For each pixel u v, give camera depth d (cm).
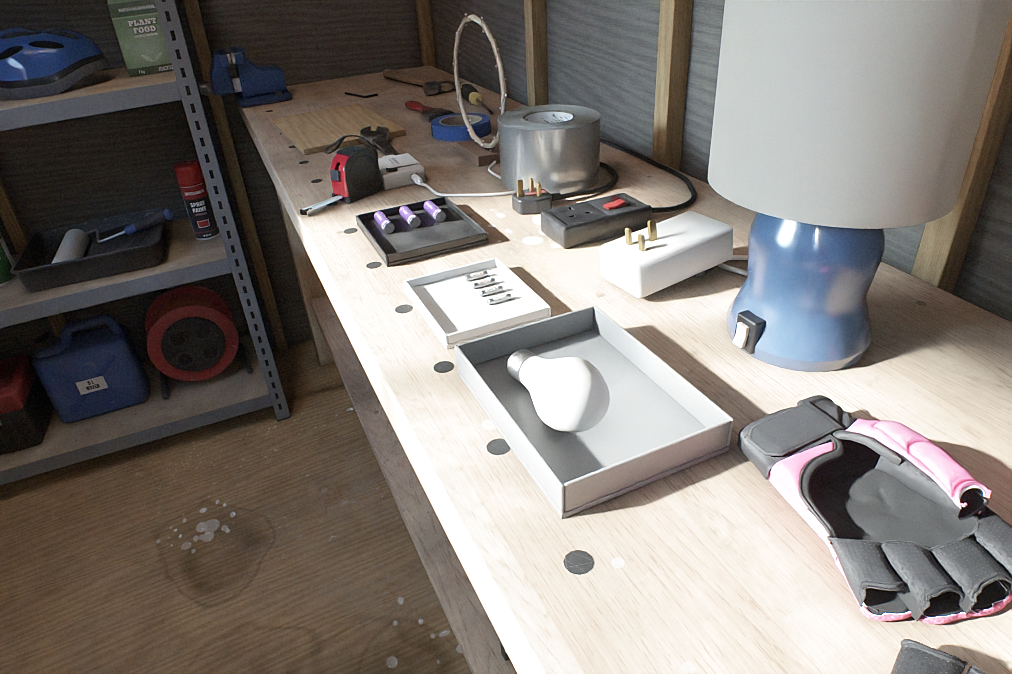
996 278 63.8
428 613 133.2
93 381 172.8
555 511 43.6
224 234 157.6
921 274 67.9
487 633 101.8
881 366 55.2
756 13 42.4
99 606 137.2
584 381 46.3
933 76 38.9
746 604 36.8
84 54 137.6
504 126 91.9
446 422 52.1
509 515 43.5
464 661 123.8
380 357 60.5
